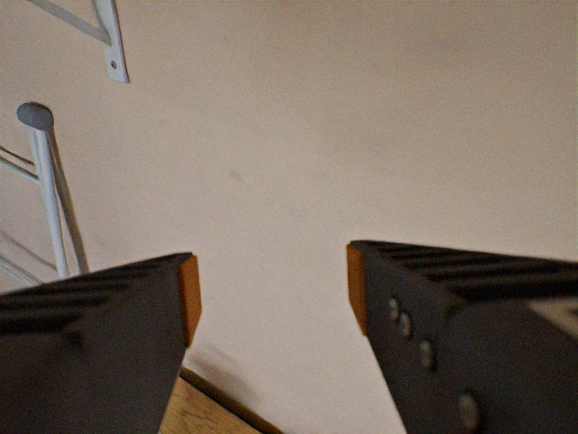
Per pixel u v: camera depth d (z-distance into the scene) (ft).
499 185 0.872
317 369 1.493
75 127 1.640
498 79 0.787
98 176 1.710
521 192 0.854
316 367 1.491
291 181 1.170
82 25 1.202
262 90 1.086
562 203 0.822
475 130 0.849
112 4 1.220
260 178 1.229
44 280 2.602
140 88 1.335
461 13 0.771
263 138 1.155
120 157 1.566
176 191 1.474
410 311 0.208
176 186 1.461
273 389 1.715
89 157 1.682
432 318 0.178
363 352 1.324
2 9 1.551
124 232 1.799
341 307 1.287
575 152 0.772
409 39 0.839
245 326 1.619
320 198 1.142
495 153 0.848
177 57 1.193
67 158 1.780
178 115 1.297
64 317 0.193
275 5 0.962
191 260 0.351
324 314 1.343
